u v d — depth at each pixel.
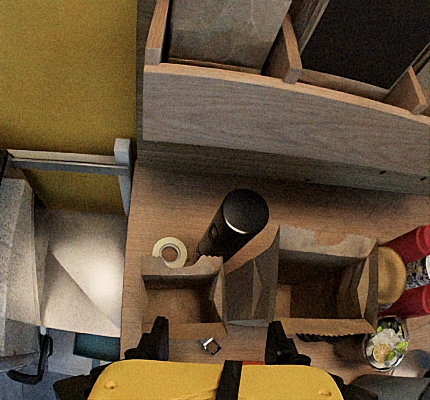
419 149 0.346
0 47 0.337
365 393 0.129
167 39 0.325
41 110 0.476
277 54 0.289
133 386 0.111
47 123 0.511
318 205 0.638
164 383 0.114
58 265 0.750
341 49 0.275
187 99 0.288
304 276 0.492
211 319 0.430
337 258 0.368
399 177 0.615
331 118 0.306
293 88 0.273
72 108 0.478
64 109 0.479
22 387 1.090
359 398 0.126
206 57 0.302
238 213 0.341
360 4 0.223
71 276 0.747
